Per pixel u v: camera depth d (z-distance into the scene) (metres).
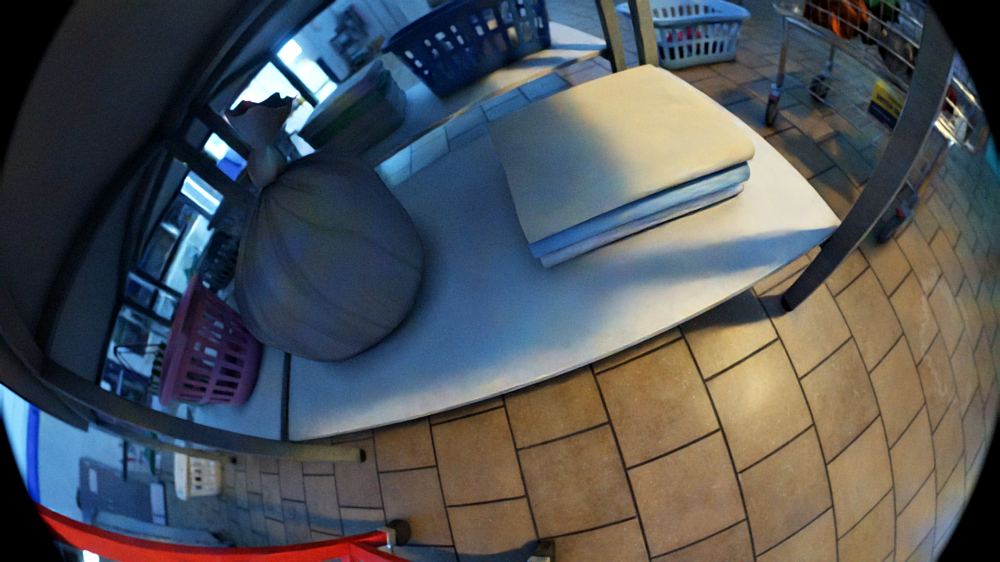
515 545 0.451
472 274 0.471
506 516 0.489
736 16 0.556
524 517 0.476
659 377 0.504
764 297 0.462
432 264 0.519
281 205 0.291
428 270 0.517
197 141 0.822
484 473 0.551
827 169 0.458
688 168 0.282
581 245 0.382
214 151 4.858
